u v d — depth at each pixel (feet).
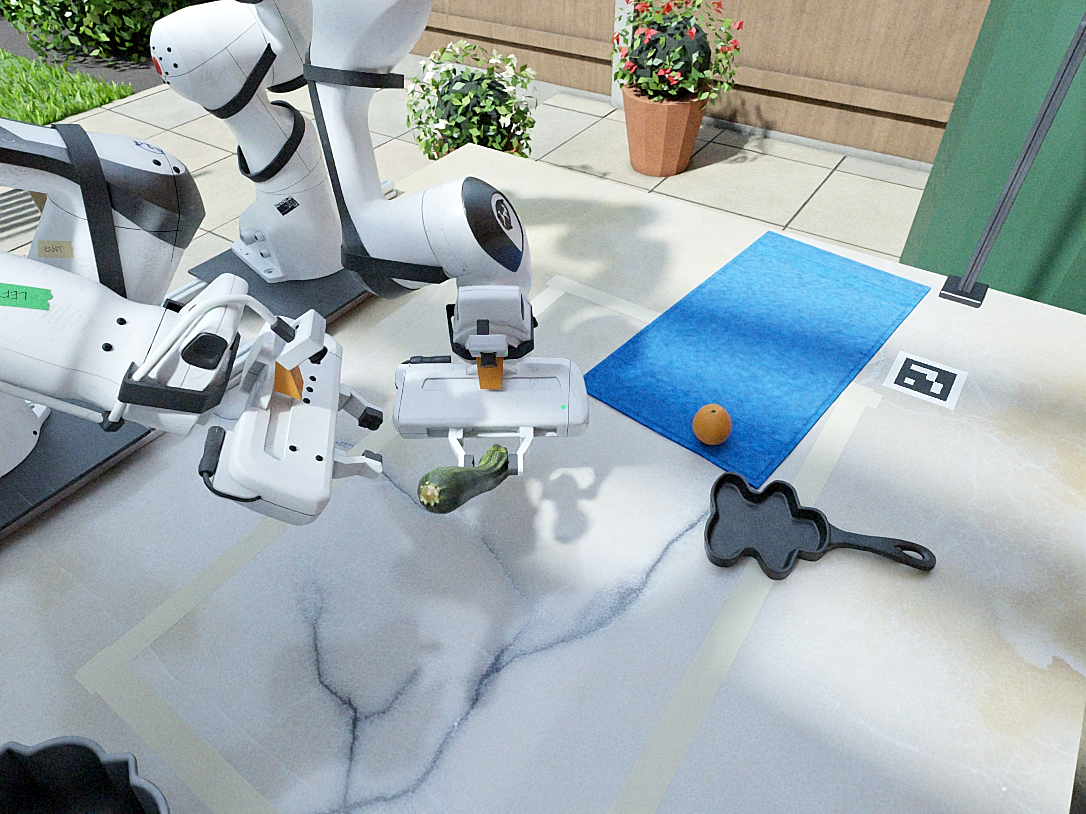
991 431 2.942
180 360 1.595
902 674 2.192
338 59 2.118
